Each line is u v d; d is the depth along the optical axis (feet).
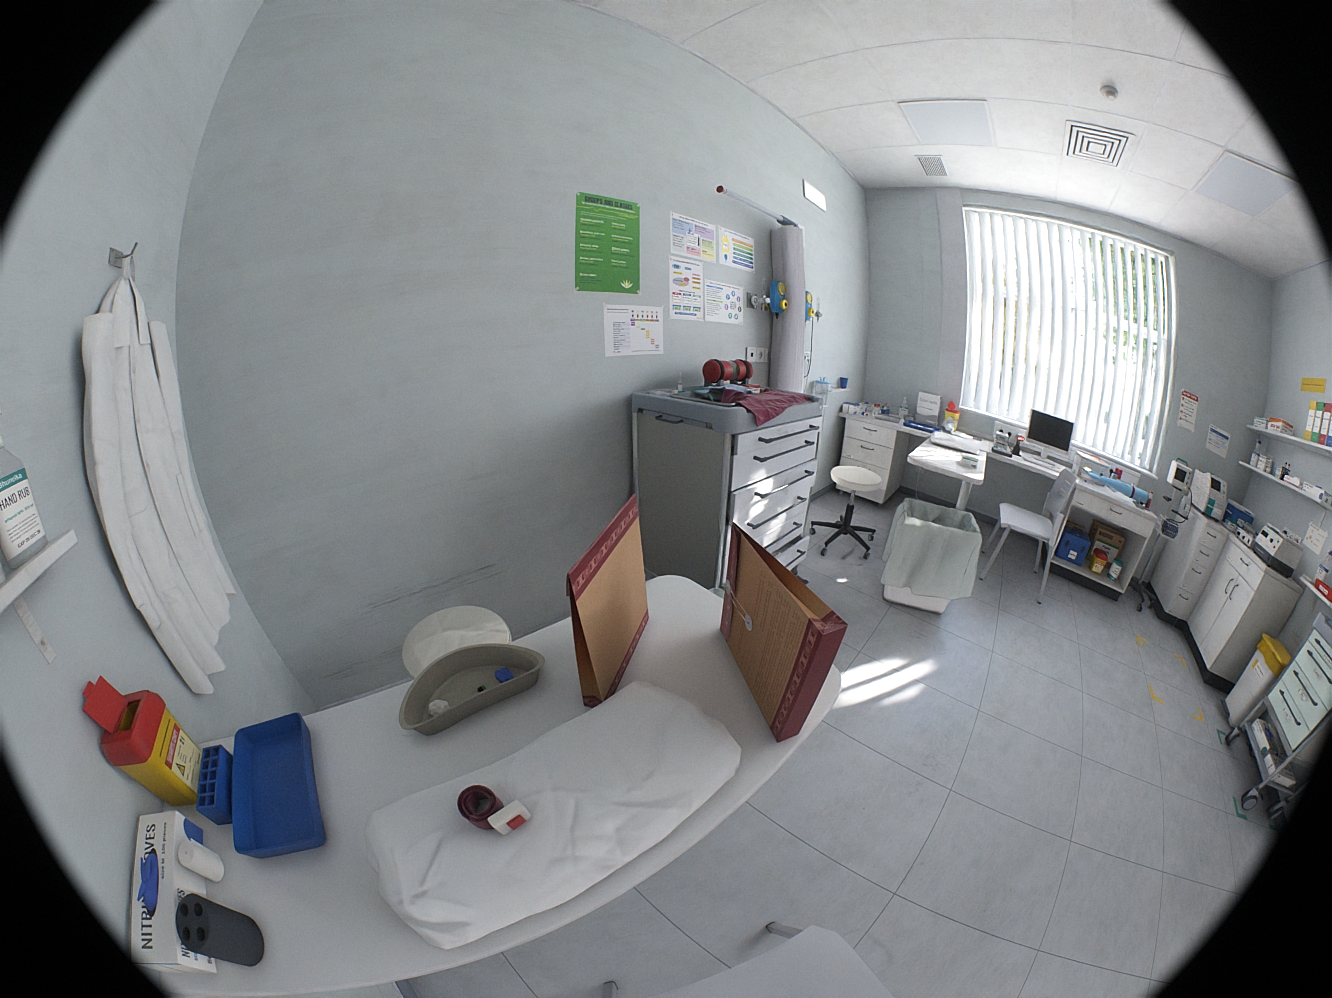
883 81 2.765
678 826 1.018
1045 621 4.270
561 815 0.859
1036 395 6.337
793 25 1.998
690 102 3.638
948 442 6.540
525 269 3.456
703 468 4.176
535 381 4.027
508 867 0.639
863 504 9.675
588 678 1.523
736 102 4.101
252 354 1.774
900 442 9.036
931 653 4.420
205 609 1.196
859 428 9.259
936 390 8.685
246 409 1.881
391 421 3.063
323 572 2.838
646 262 4.408
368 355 2.685
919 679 4.015
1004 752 2.428
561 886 0.639
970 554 4.502
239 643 1.703
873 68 2.503
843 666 4.526
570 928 1.465
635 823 0.873
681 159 4.050
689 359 5.460
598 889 0.743
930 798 2.319
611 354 4.559
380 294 2.543
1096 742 1.648
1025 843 1.166
